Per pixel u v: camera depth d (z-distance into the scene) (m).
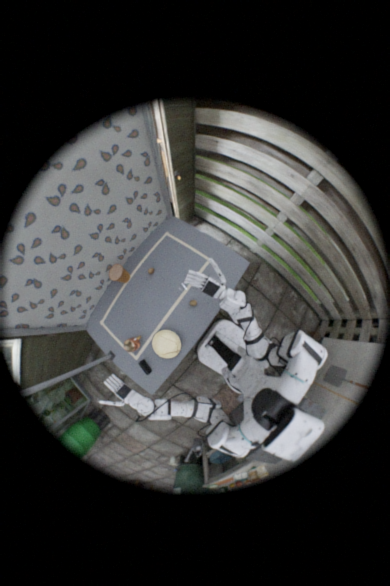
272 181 0.660
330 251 0.660
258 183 0.705
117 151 0.224
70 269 0.427
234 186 0.967
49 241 0.251
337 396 0.466
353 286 0.599
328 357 0.920
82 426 0.671
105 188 0.330
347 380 0.452
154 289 0.788
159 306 0.770
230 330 1.092
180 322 0.754
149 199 0.599
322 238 0.652
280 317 1.474
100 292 0.748
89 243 0.457
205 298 0.777
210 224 1.716
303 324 1.445
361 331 0.575
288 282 1.565
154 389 0.676
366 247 0.328
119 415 1.209
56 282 0.374
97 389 1.283
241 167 0.712
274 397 0.218
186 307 0.768
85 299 0.635
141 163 0.357
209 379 1.354
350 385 0.397
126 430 1.146
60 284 0.403
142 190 0.505
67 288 0.458
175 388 1.332
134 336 0.738
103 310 0.765
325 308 1.290
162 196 0.663
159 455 1.031
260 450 0.464
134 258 0.826
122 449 1.007
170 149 0.540
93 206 0.347
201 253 0.826
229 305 0.468
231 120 0.278
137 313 0.763
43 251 0.244
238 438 0.188
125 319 0.756
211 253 0.827
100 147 0.161
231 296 0.470
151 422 1.211
